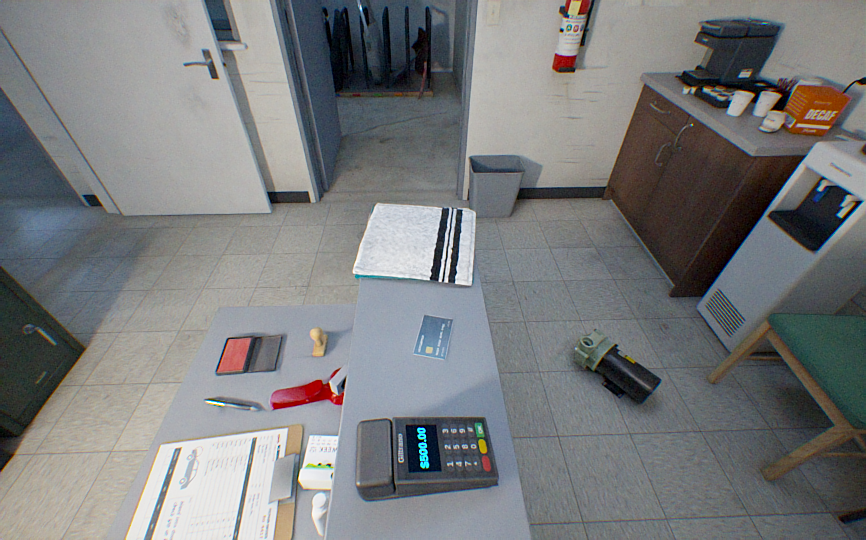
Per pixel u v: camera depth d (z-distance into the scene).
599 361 1.703
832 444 1.235
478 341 0.632
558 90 2.390
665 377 1.779
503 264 2.365
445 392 0.563
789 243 1.548
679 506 1.385
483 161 2.669
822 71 1.776
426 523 0.440
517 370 1.805
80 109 2.228
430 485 0.438
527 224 2.680
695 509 1.378
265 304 2.113
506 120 2.508
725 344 1.881
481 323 0.661
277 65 2.238
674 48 2.251
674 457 1.512
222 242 2.521
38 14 1.911
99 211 2.787
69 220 2.702
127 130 2.320
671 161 2.124
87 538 1.309
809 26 1.830
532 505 1.386
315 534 0.706
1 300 1.509
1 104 4.412
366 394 0.561
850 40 1.660
